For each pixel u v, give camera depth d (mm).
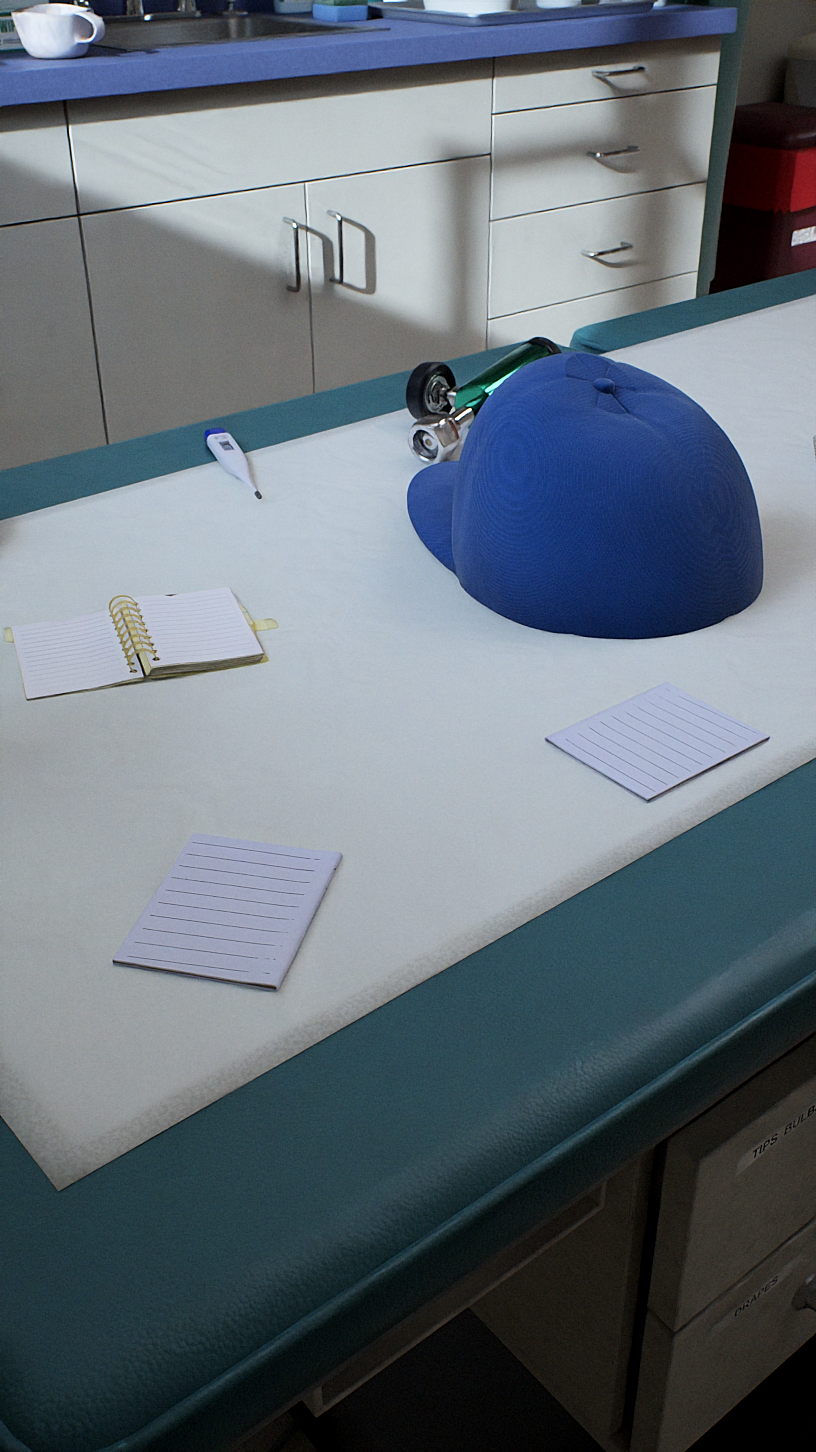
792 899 546
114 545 842
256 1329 392
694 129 2591
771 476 930
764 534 848
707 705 668
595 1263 670
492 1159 441
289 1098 458
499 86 2273
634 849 574
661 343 1199
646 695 676
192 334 2100
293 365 2238
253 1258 405
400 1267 413
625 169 2522
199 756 638
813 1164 663
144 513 885
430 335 2392
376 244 2245
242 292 2125
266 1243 410
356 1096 459
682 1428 695
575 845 577
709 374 1123
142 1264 404
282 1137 444
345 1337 408
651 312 1286
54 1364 378
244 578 801
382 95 2141
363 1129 447
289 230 2133
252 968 509
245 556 827
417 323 2364
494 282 2435
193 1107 455
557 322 2570
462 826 589
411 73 2158
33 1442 366
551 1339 731
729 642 729
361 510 886
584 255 2544
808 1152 652
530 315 2520
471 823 591
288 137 2069
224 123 1995
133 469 953
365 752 640
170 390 2115
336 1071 469
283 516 879
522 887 553
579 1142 453
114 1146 441
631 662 711
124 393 2068
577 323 2604
